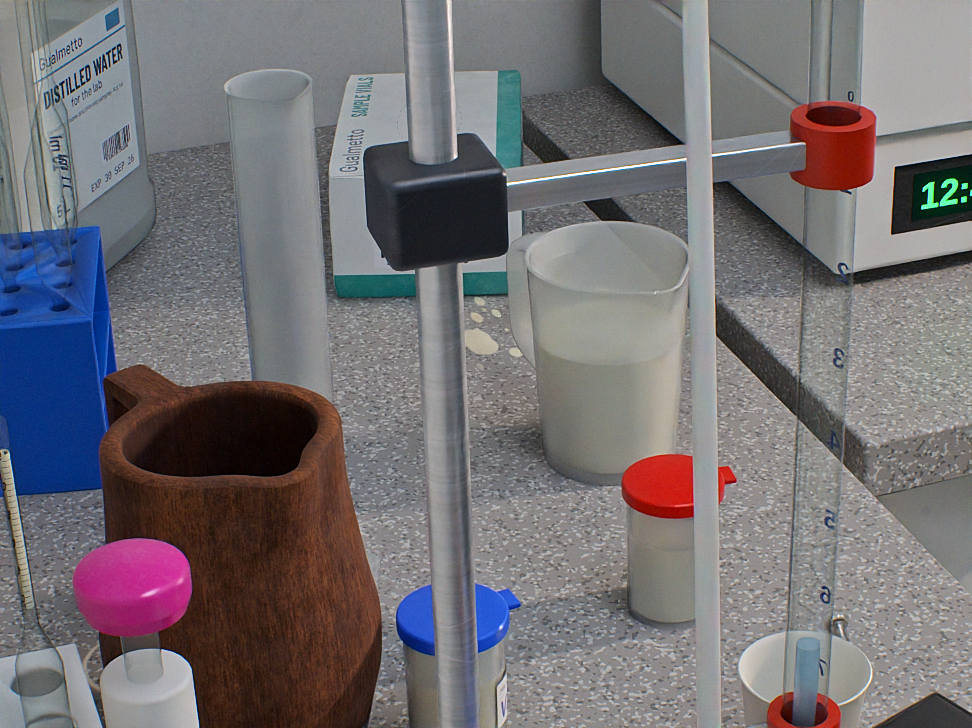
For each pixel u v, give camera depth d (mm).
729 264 1482
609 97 1774
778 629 1095
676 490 1072
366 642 966
